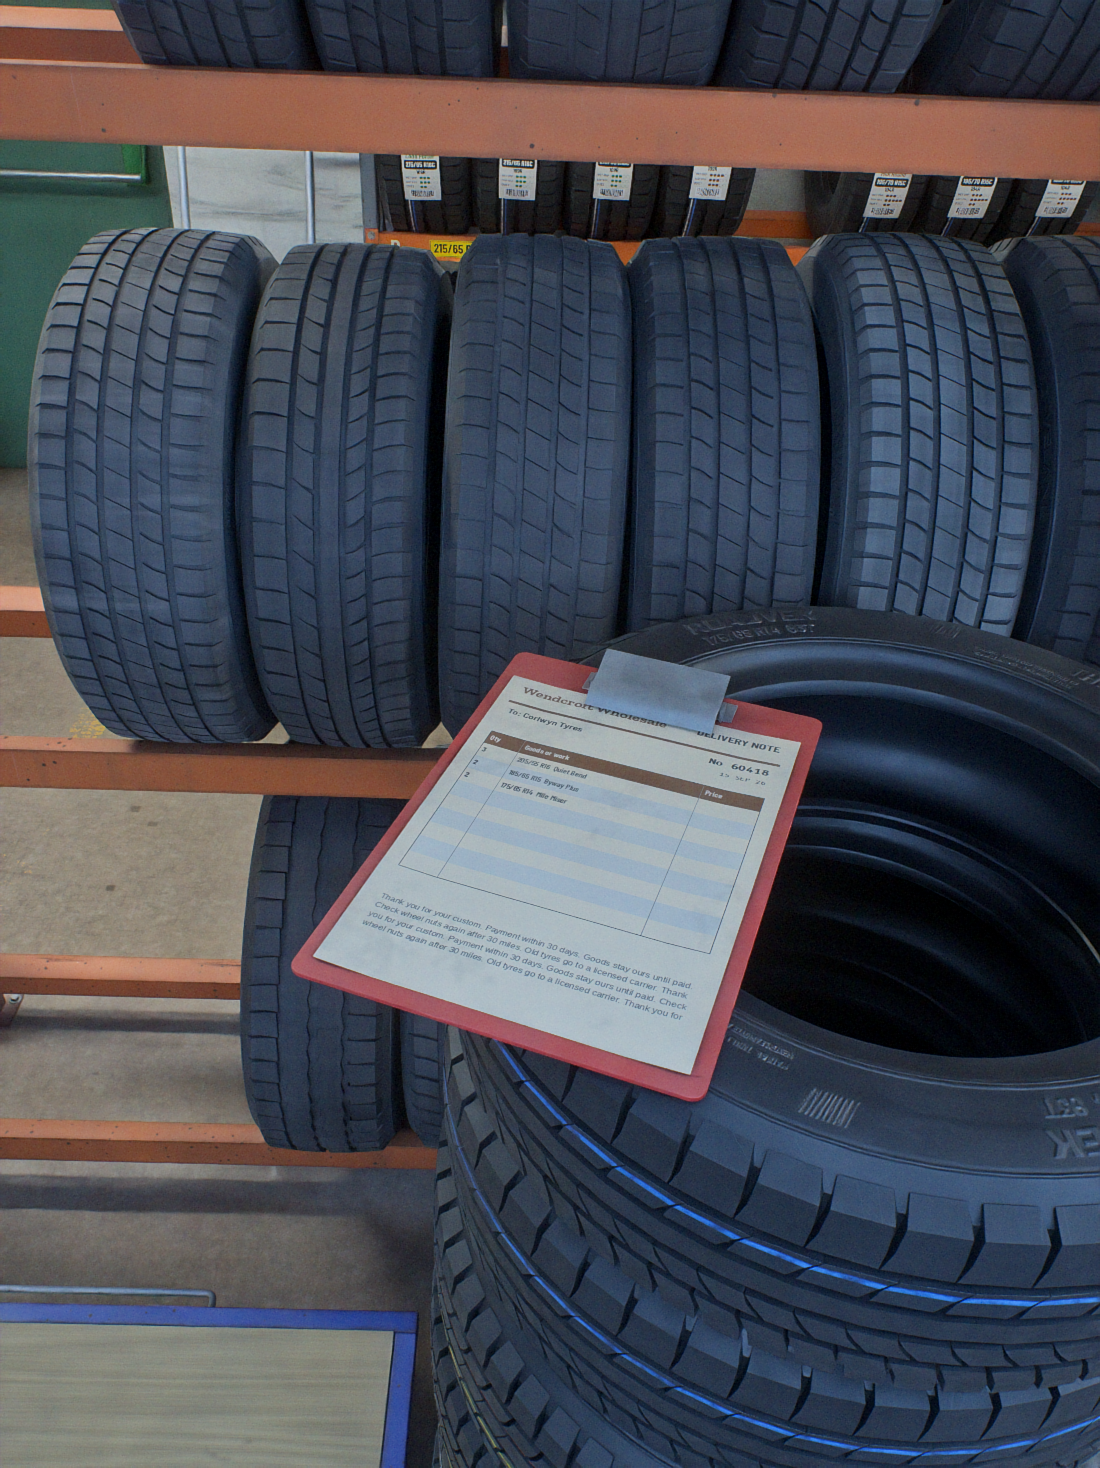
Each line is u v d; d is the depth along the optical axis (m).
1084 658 1.253
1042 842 1.012
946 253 1.281
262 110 1.057
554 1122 0.662
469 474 1.187
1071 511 1.197
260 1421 1.554
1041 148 1.073
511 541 1.198
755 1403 0.691
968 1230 0.561
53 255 3.797
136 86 1.047
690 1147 0.593
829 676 0.939
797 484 1.194
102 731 3.029
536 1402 0.829
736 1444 0.721
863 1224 0.567
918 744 1.062
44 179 3.667
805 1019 1.301
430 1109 1.692
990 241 3.041
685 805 0.772
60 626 1.249
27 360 3.995
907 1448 0.687
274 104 1.055
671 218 2.926
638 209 2.894
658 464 1.189
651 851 0.736
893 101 1.051
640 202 2.874
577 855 0.730
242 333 1.271
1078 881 0.982
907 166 1.082
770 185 3.525
